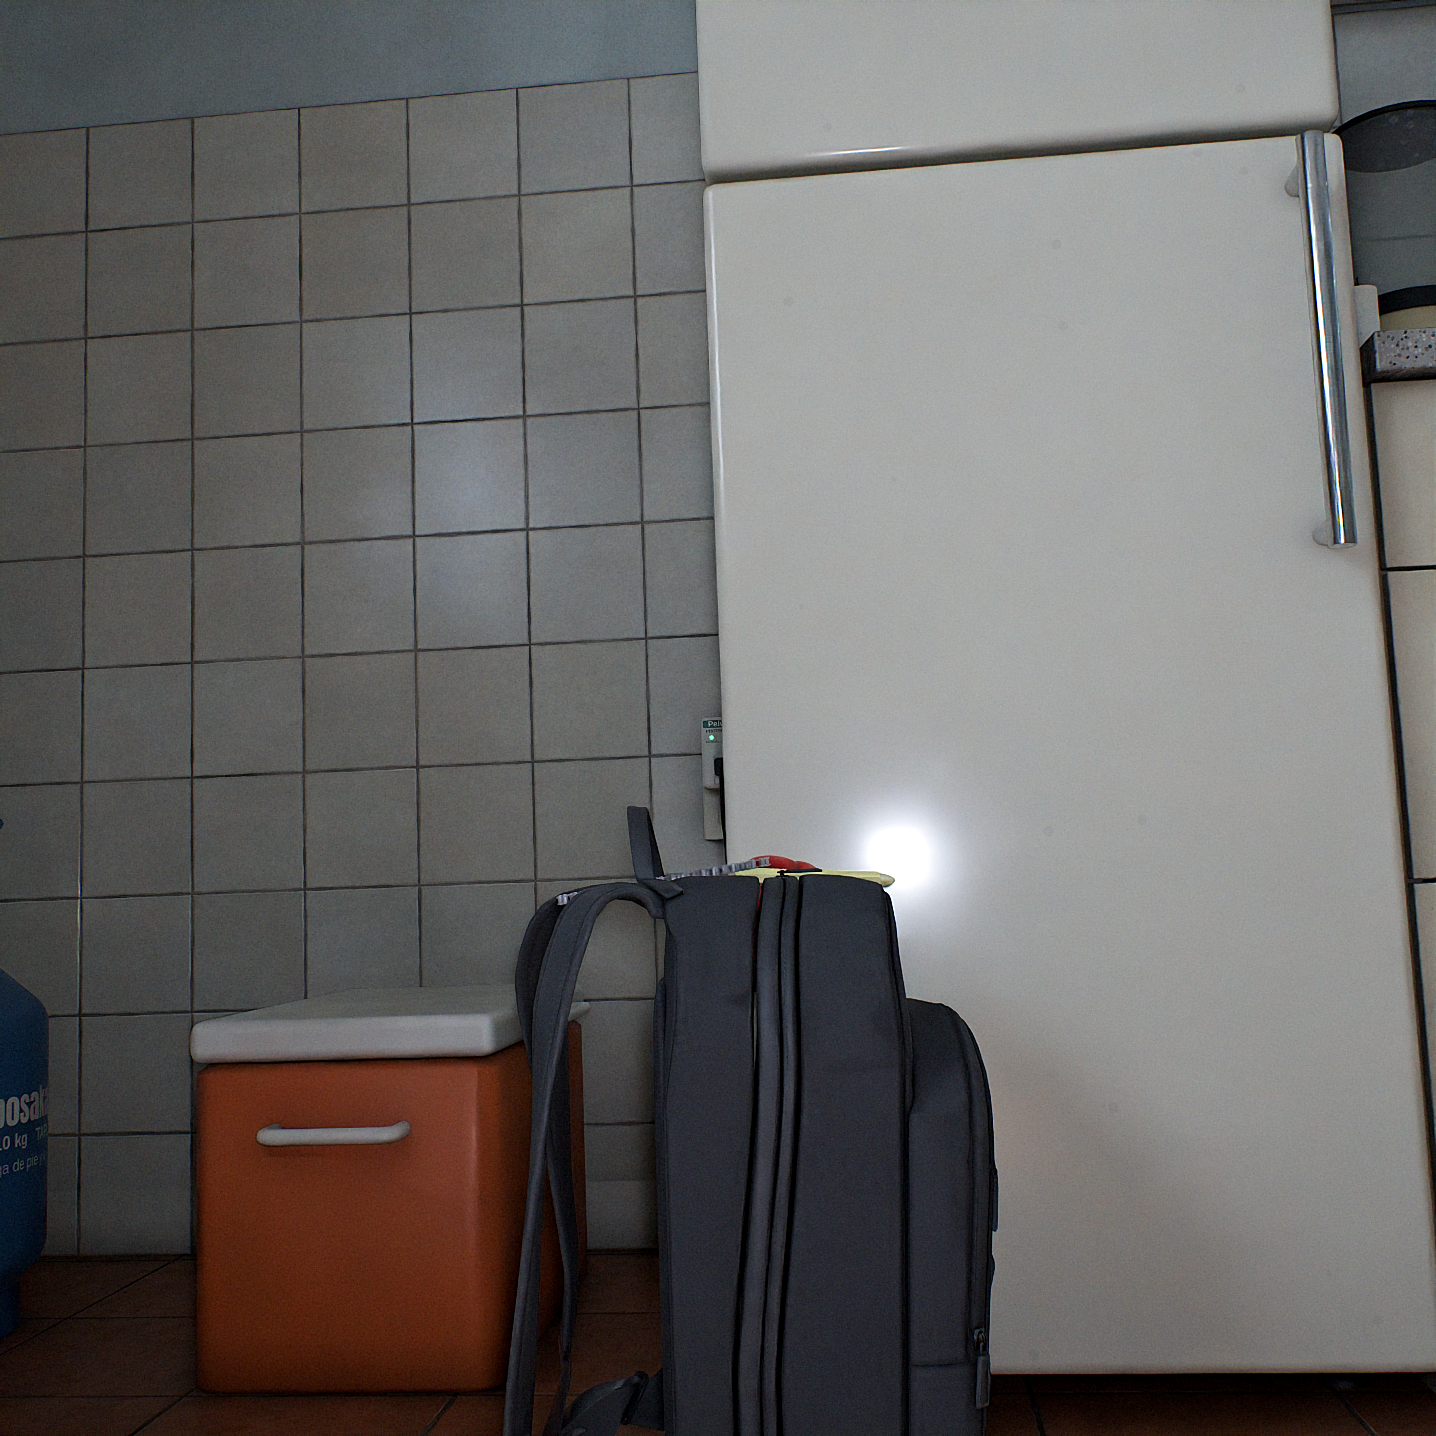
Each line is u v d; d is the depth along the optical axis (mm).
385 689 1957
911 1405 870
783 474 1307
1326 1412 1220
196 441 2020
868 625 1285
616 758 1917
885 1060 889
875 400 1305
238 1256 1376
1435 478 1283
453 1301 1352
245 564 1995
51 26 2110
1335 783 1232
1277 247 1283
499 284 1998
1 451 2047
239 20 2081
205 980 1942
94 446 2034
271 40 2073
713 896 959
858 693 1280
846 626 1287
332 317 2018
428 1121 1371
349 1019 1394
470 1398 1330
